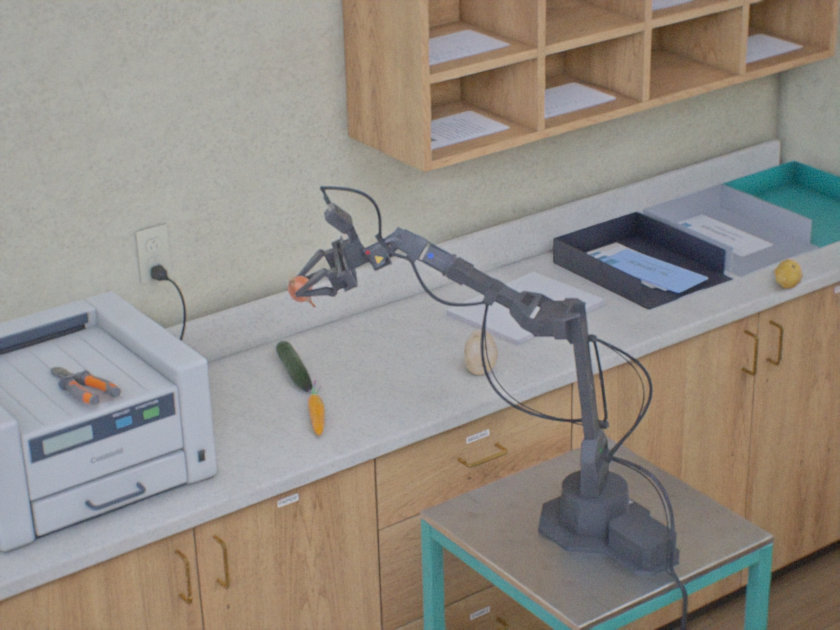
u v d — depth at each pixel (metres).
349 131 3.701
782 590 4.404
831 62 4.299
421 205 3.901
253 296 3.713
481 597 3.700
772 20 4.231
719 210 4.317
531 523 3.286
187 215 3.544
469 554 3.230
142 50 3.353
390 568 3.508
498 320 3.767
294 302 3.729
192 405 3.134
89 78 3.307
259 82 3.535
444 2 3.731
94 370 3.164
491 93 3.749
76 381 3.112
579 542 3.207
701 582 3.149
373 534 3.447
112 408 3.038
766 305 3.882
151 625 3.193
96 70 3.310
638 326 3.754
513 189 4.049
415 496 3.479
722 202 4.324
